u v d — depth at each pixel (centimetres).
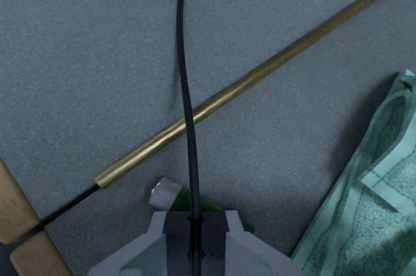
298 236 12.1
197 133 12.8
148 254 7.1
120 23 13.9
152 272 7.4
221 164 12.5
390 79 15.5
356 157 13.2
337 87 14.8
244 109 13.5
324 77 14.9
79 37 13.4
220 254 8.2
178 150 12.4
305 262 11.4
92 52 13.2
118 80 13.0
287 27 15.5
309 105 14.2
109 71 13.1
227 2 15.4
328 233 11.9
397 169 10.8
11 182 11.1
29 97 12.1
